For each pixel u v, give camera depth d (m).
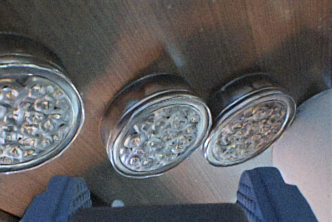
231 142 0.224
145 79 0.186
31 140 0.164
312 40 0.216
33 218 0.122
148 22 0.167
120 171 0.207
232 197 0.326
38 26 0.151
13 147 0.163
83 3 0.151
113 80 0.183
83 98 0.184
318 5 0.199
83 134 0.202
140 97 0.181
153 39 0.175
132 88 0.185
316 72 0.239
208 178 0.287
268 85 0.211
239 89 0.209
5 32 0.146
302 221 0.111
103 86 0.183
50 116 0.158
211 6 0.174
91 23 0.158
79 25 0.156
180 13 0.170
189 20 0.175
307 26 0.207
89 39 0.163
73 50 0.164
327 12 0.205
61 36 0.157
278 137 0.242
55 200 0.128
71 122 0.167
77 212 0.074
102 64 0.174
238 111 0.207
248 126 0.218
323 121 0.220
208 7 0.174
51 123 0.161
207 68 0.201
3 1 0.140
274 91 0.207
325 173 0.214
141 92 0.182
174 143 0.204
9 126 0.154
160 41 0.177
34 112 0.153
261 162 0.298
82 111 0.165
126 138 0.188
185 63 0.192
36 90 0.147
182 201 0.299
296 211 0.115
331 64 0.240
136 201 0.273
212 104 0.214
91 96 0.185
